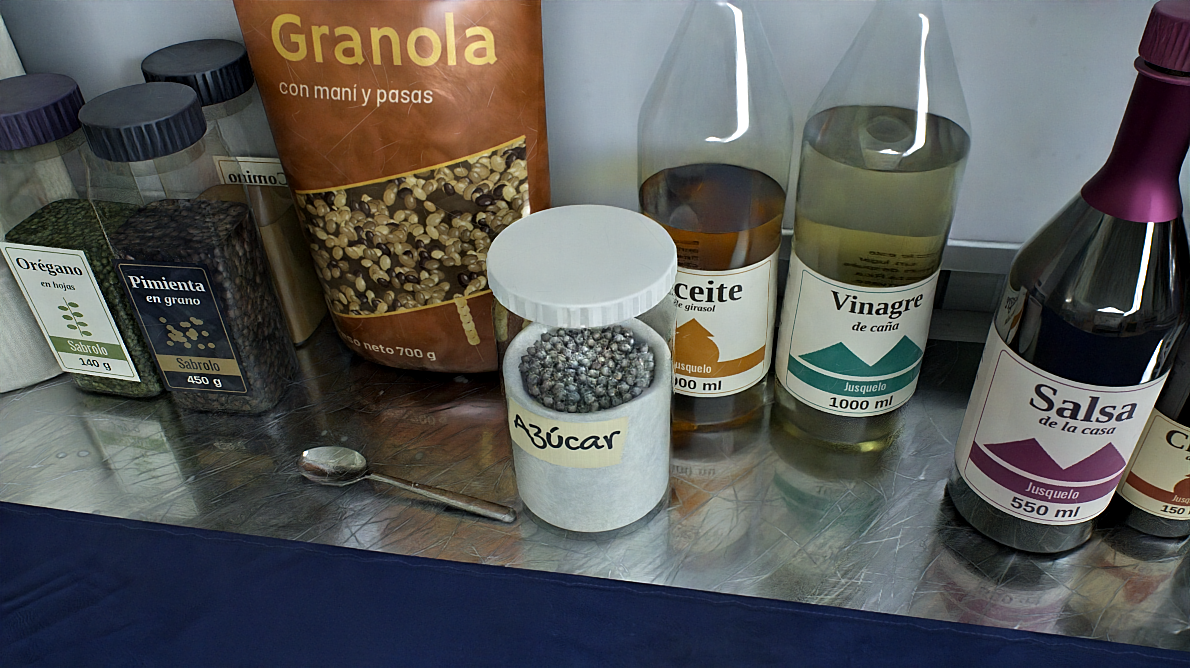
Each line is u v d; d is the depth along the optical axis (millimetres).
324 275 558
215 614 449
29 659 432
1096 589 445
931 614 437
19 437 558
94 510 508
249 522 497
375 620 443
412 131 491
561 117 558
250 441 549
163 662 429
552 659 423
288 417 565
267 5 478
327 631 439
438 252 524
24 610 455
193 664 427
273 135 523
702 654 423
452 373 594
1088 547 465
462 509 500
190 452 543
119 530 495
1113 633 425
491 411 563
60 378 603
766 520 487
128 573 471
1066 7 471
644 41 520
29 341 582
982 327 647
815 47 506
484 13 463
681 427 546
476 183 503
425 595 454
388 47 474
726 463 521
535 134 499
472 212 511
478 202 508
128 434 557
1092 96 496
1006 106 507
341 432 553
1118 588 445
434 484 516
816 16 495
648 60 527
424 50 472
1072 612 435
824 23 497
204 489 518
